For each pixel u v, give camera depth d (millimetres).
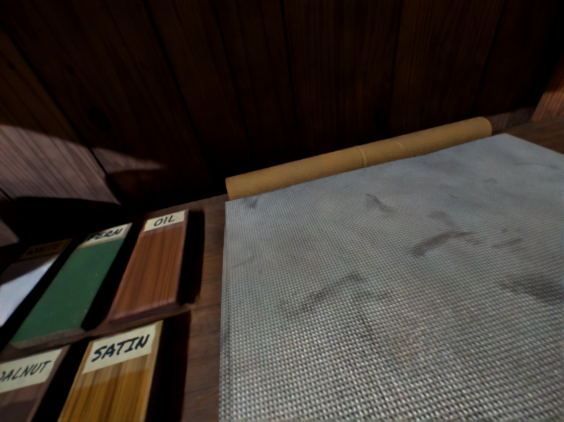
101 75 366
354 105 457
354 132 490
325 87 430
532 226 201
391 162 311
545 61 469
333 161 330
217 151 466
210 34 359
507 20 415
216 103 416
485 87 480
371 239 215
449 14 395
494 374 129
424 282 175
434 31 406
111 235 323
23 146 405
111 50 351
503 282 167
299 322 169
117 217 514
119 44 349
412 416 122
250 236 246
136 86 382
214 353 194
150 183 481
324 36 385
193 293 243
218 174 494
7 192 445
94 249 306
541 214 208
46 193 458
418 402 125
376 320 161
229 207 292
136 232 340
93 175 453
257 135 460
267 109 435
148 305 226
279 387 141
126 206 502
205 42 364
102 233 330
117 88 379
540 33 437
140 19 337
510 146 292
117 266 288
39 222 491
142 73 373
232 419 133
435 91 468
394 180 279
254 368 151
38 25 324
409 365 138
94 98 382
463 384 128
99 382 180
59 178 446
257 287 197
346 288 182
